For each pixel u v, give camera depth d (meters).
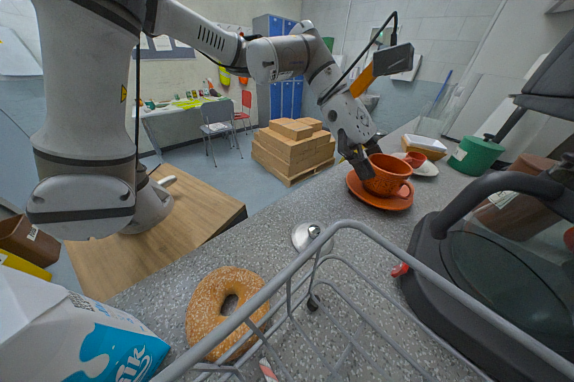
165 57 1.783
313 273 0.126
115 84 0.133
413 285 0.156
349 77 2.451
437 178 0.384
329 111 0.268
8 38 1.391
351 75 2.414
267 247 0.220
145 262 0.246
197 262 0.197
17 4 1.379
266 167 1.981
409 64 0.187
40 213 0.114
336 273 0.194
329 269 0.198
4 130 1.066
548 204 0.095
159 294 0.163
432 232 0.157
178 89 2.065
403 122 2.222
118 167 0.158
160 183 0.340
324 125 3.325
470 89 0.527
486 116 0.522
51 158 0.115
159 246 0.272
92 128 0.130
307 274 0.124
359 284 0.184
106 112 0.135
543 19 0.522
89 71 0.112
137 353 0.094
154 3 0.164
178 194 0.386
